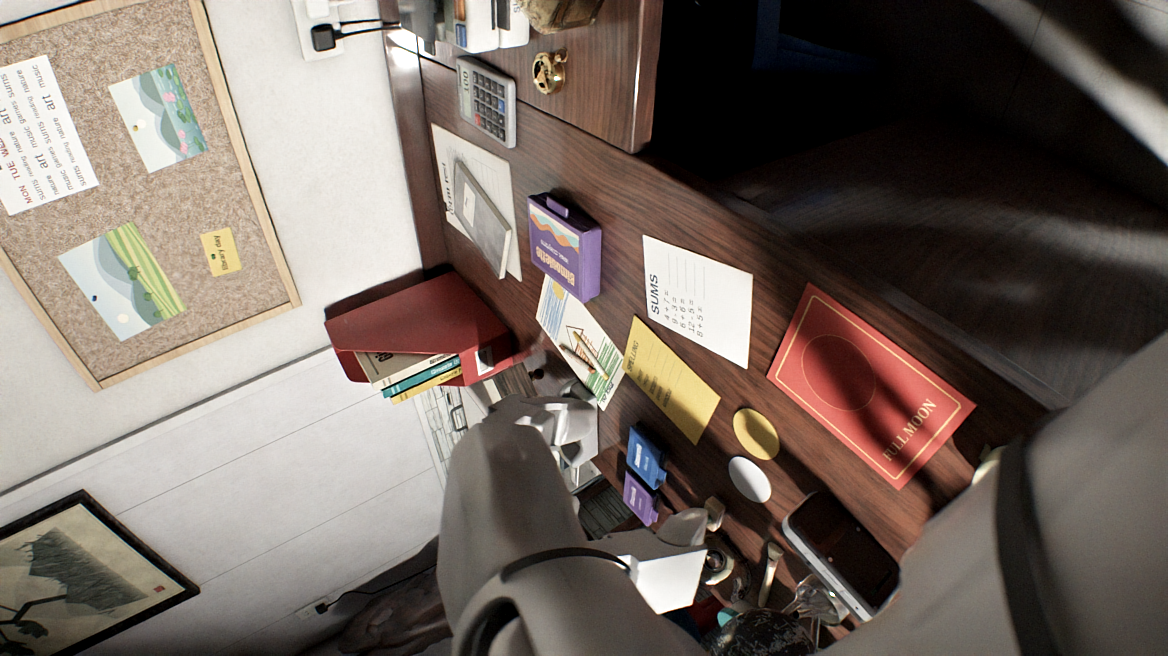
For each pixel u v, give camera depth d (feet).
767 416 1.694
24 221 2.008
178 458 3.308
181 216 2.549
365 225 3.368
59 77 1.820
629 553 0.597
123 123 2.117
